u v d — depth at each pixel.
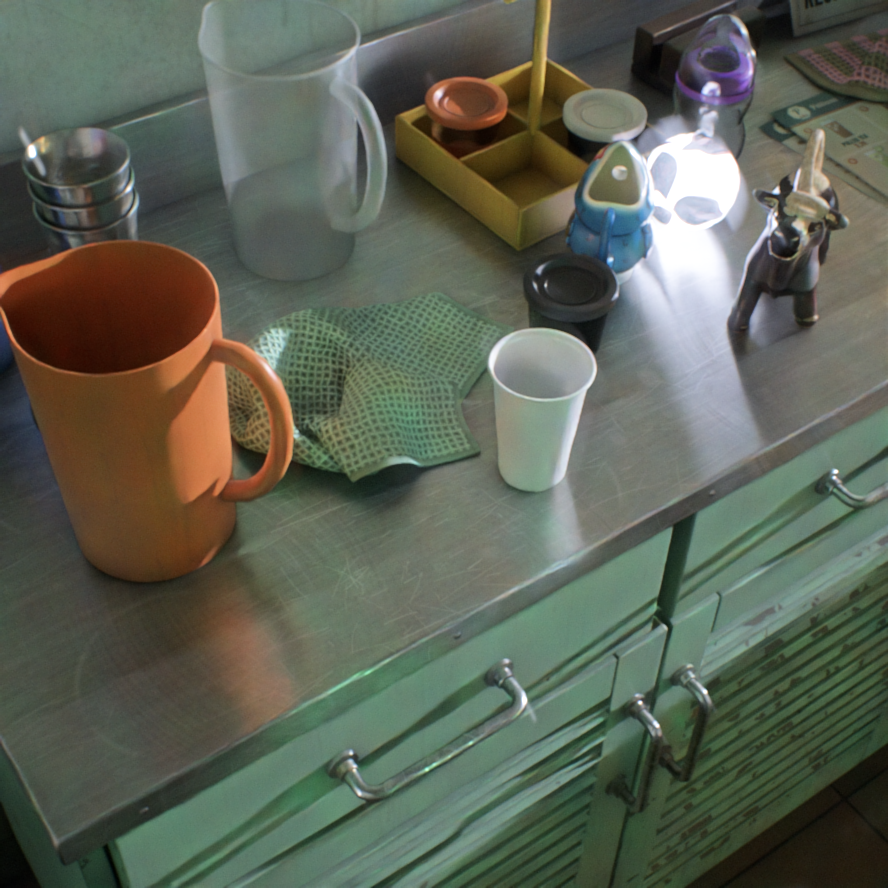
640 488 0.938
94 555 0.866
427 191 1.176
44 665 0.828
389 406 0.941
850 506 1.075
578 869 1.322
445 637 0.859
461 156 1.169
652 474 0.947
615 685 1.097
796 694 1.386
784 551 1.147
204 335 0.757
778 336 1.052
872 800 1.777
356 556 0.891
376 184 1.182
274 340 0.956
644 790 1.180
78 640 0.841
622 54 1.342
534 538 0.905
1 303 0.790
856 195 1.183
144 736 0.794
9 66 1.013
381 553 0.893
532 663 0.983
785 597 1.202
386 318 1.041
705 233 1.141
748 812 1.553
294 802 0.902
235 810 0.863
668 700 1.187
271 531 0.905
